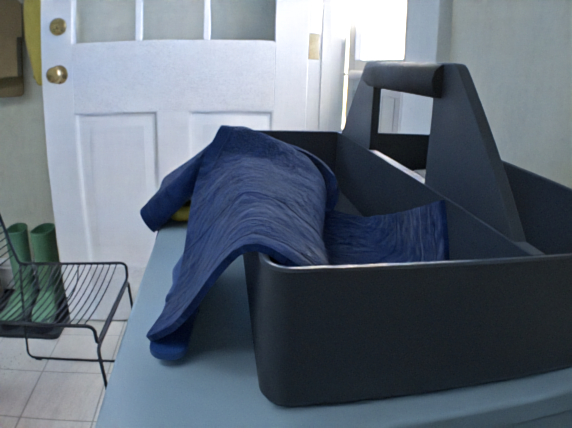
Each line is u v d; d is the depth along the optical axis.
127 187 1.517
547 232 0.340
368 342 0.183
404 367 0.191
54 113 1.397
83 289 1.610
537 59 0.371
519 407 0.194
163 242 0.373
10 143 1.645
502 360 0.199
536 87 0.377
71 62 1.354
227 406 0.193
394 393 0.196
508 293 0.186
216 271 0.189
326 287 0.172
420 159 0.561
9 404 1.172
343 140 0.509
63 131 1.421
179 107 1.453
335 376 0.187
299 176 0.340
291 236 0.205
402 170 0.342
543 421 0.207
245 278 0.316
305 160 0.369
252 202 0.236
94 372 1.375
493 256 0.219
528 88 0.389
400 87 0.326
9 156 1.661
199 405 0.192
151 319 0.259
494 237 0.218
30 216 1.752
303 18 1.412
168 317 0.224
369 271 0.173
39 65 1.468
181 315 0.206
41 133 1.654
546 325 0.197
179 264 0.300
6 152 1.654
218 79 1.442
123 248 1.585
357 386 0.191
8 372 1.313
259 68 1.448
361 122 0.440
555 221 0.330
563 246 0.320
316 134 0.534
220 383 0.208
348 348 0.183
